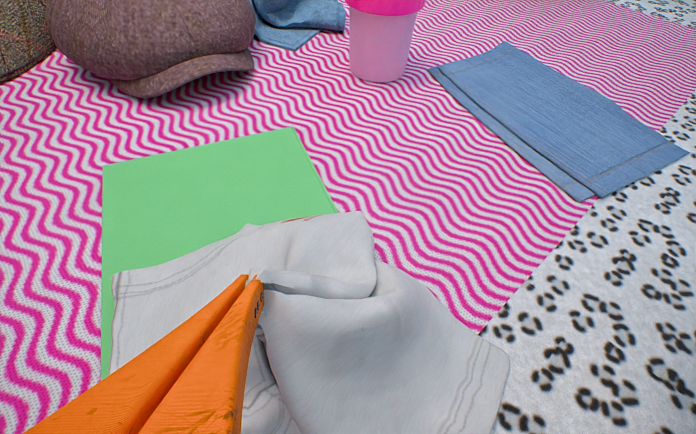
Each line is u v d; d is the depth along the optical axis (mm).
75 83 413
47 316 236
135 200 290
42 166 325
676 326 252
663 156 366
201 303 212
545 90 438
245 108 396
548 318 251
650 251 293
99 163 330
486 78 451
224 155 329
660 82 474
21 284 250
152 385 79
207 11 378
